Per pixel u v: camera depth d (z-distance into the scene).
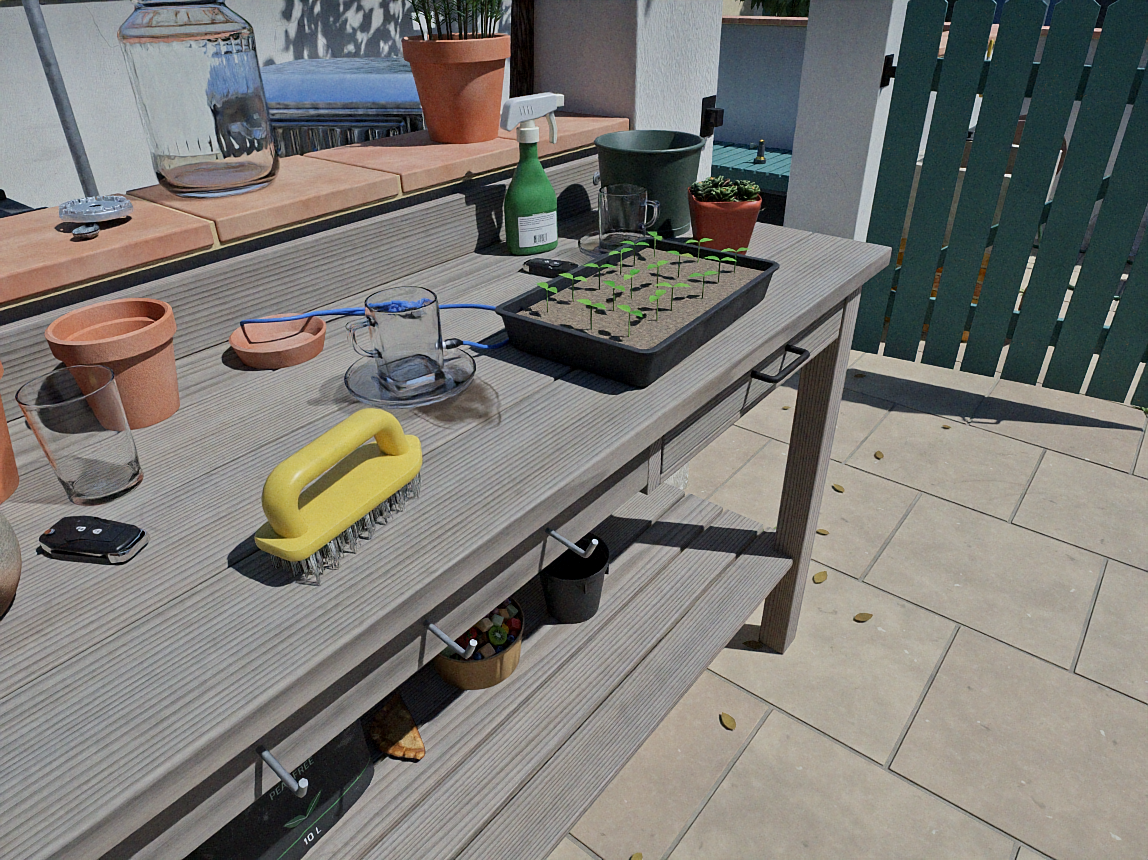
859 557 1.838
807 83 2.414
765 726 1.432
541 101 1.069
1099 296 2.219
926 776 1.333
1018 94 2.090
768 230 1.253
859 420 2.394
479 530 0.590
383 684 0.592
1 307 0.722
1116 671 1.521
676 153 1.142
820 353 1.238
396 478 0.590
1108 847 1.211
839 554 1.849
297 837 0.939
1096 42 3.476
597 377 0.808
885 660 1.562
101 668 0.475
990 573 1.781
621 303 0.879
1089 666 1.534
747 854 1.222
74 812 0.391
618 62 1.362
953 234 2.339
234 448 0.698
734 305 0.892
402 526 0.596
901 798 1.299
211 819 0.496
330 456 0.539
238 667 0.475
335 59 2.857
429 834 0.993
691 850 1.229
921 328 2.519
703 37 1.476
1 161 3.311
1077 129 2.059
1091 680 1.508
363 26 4.475
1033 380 2.420
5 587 0.495
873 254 1.141
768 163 4.202
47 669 0.477
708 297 0.891
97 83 3.505
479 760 1.088
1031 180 2.170
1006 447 2.246
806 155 2.514
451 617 0.634
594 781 1.056
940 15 2.093
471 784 1.055
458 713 1.158
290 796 0.909
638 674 1.218
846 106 2.368
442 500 0.624
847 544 1.880
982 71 2.122
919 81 2.193
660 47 1.380
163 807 0.421
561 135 1.264
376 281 1.047
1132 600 1.692
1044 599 1.703
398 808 1.025
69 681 0.466
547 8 1.409
